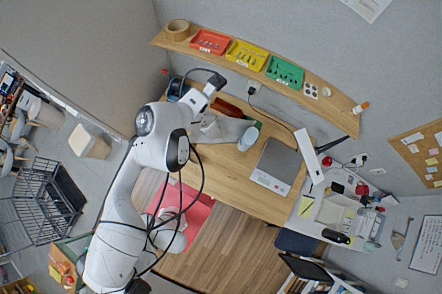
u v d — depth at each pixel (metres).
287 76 0.522
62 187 1.595
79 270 0.247
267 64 0.535
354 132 0.485
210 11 0.491
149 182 1.711
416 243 0.422
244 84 0.855
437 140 0.251
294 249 1.147
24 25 0.144
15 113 1.876
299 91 0.513
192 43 0.549
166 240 0.559
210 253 1.552
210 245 1.573
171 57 0.897
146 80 0.830
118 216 0.282
